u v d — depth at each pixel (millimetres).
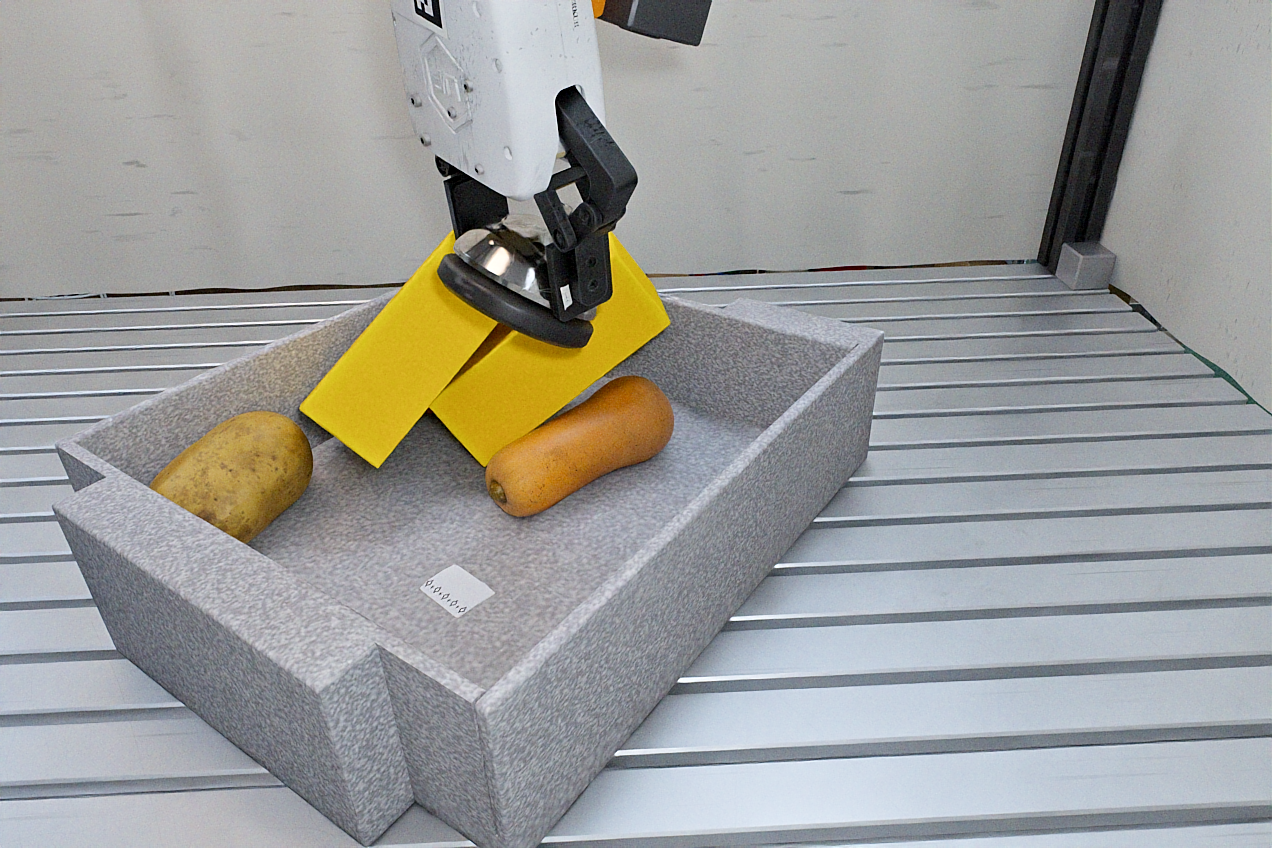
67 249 896
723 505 437
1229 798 391
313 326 602
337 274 921
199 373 761
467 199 451
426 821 390
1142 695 440
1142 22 781
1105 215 880
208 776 414
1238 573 515
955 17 813
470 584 491
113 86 816
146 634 431
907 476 607
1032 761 409
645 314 530
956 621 487
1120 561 527
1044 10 817
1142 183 825
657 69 827
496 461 527
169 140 847
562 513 547
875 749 424
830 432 543
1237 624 480
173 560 392
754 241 921
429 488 572
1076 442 649
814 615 495
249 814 395
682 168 873
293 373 591
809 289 888
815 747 422
